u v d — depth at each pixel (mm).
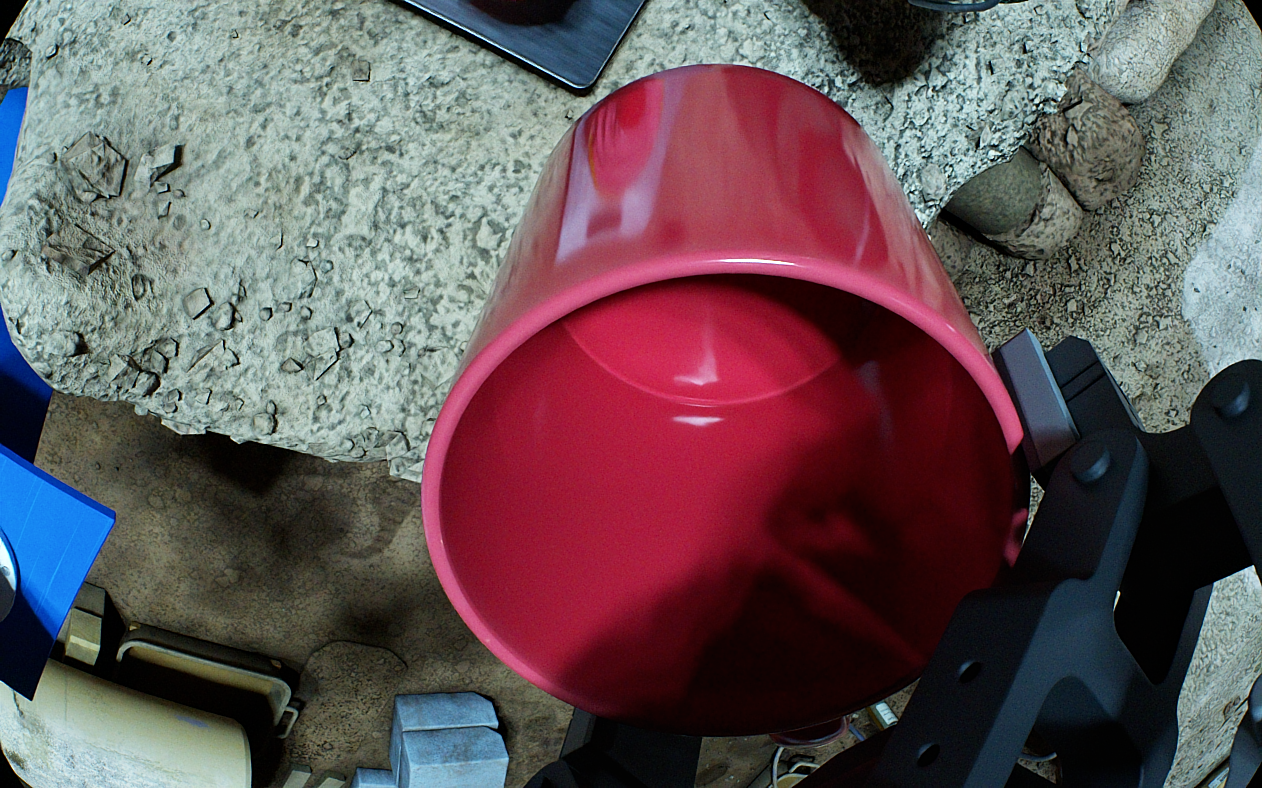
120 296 322
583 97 415
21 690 595
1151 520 94
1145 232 1134
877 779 82
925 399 172
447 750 1785
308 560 1642
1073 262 1192
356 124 387
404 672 1842
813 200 124
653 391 227
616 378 224
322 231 393
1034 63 477
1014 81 482
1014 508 123
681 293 212
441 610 1801
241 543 1579
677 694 153
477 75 395
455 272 425
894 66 456
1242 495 77
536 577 157
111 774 1243
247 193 370
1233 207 1064
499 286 136
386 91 385
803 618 163
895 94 462
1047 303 1205
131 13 325
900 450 176
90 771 1220
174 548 1538
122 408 1381
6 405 631
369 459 435
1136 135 1123
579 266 115
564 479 183
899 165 486
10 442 606
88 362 316
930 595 145
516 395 178
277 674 1687
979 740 76
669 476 202
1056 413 115
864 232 120
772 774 2374
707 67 185
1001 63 470
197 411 365
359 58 373
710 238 111
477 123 406
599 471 193
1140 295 1125
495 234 433
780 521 187
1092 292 1167
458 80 393
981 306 1251
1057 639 83
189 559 1559
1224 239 1065
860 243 116
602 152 154
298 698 1789
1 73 364
